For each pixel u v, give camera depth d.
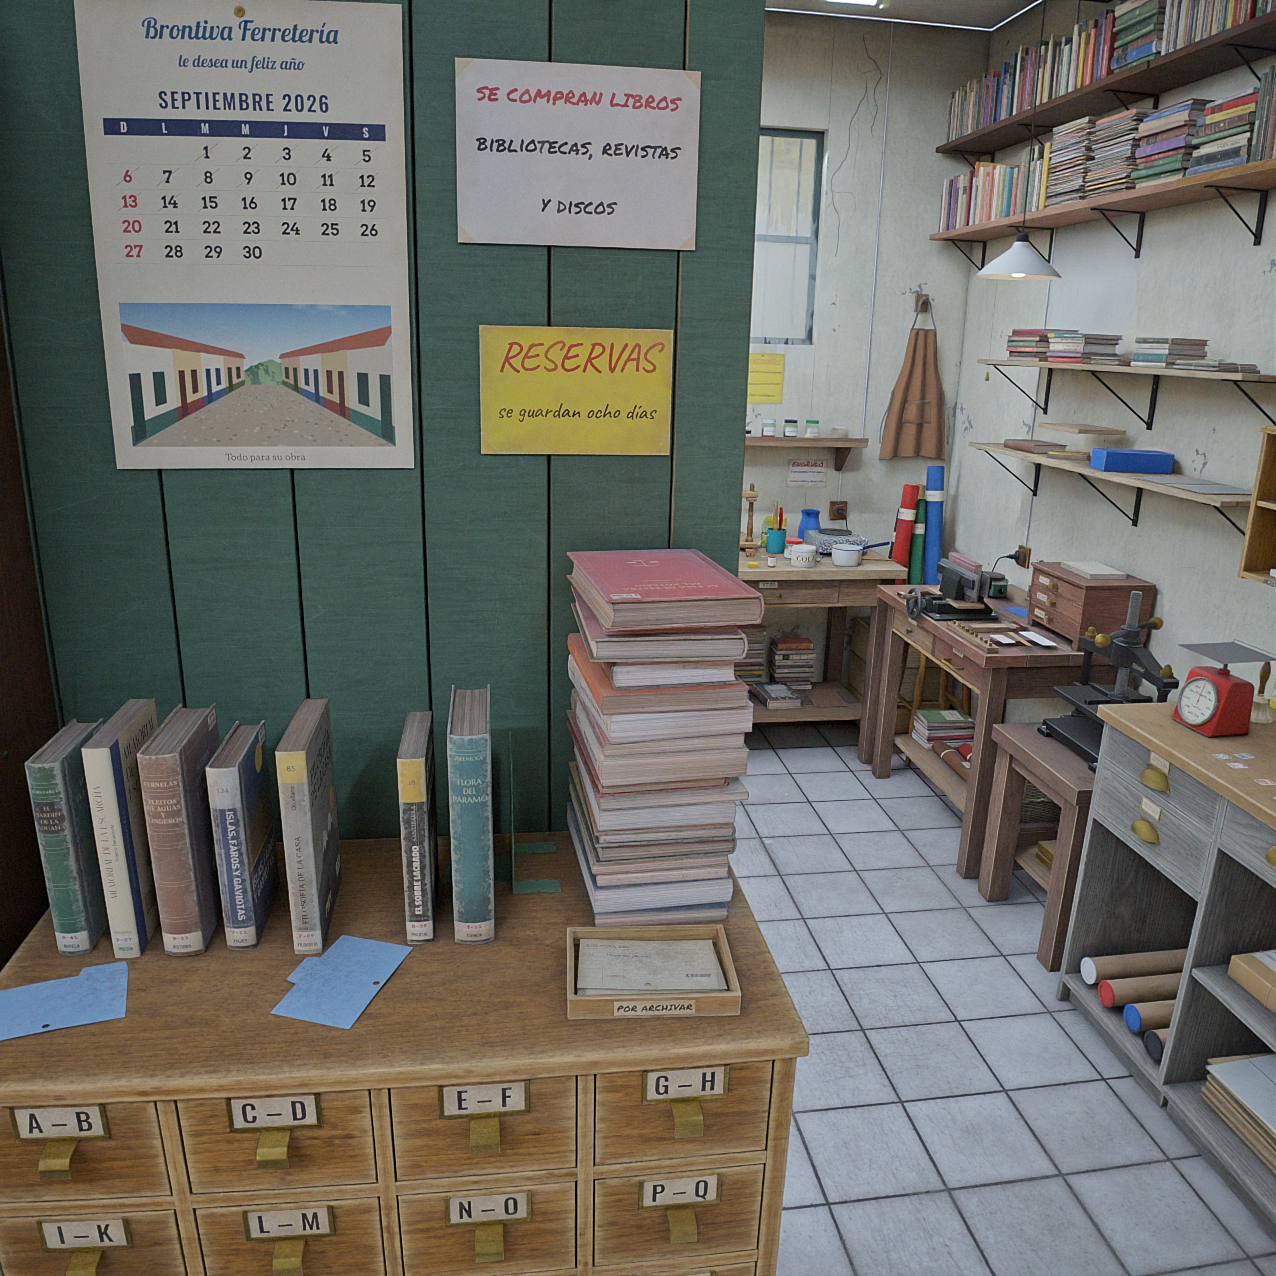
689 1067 0.861
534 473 1.100
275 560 1.087
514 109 0.988
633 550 1.122
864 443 4.560
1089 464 3.362
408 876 0.963
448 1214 0.869
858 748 4.534
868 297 4.546
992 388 4.397
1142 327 3.341
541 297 1.048
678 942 0.976
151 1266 0.846
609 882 1.019
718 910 1.035
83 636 1.080
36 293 0.976
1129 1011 2.577
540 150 1.002
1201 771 2.230
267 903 1.018
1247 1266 1.982
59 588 1.062
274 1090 0.801
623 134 1.009
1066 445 3.681
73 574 1.060
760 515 4.770
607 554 1.097
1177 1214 2.117
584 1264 0.911
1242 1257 2.004
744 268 1.067
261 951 0.963
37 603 1.052
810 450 4.714
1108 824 2.613
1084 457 3.458
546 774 1.204
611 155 1.013
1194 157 2.766
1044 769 2.968
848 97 4.284
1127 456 3.143
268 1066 0.808
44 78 0.923
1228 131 2.621
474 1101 0.839
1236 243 2.881
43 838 0.906
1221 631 3.001
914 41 4.253
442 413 1.068
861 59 4.245
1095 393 3.627
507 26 0.969
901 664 4.196
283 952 0.962
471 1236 0.883
